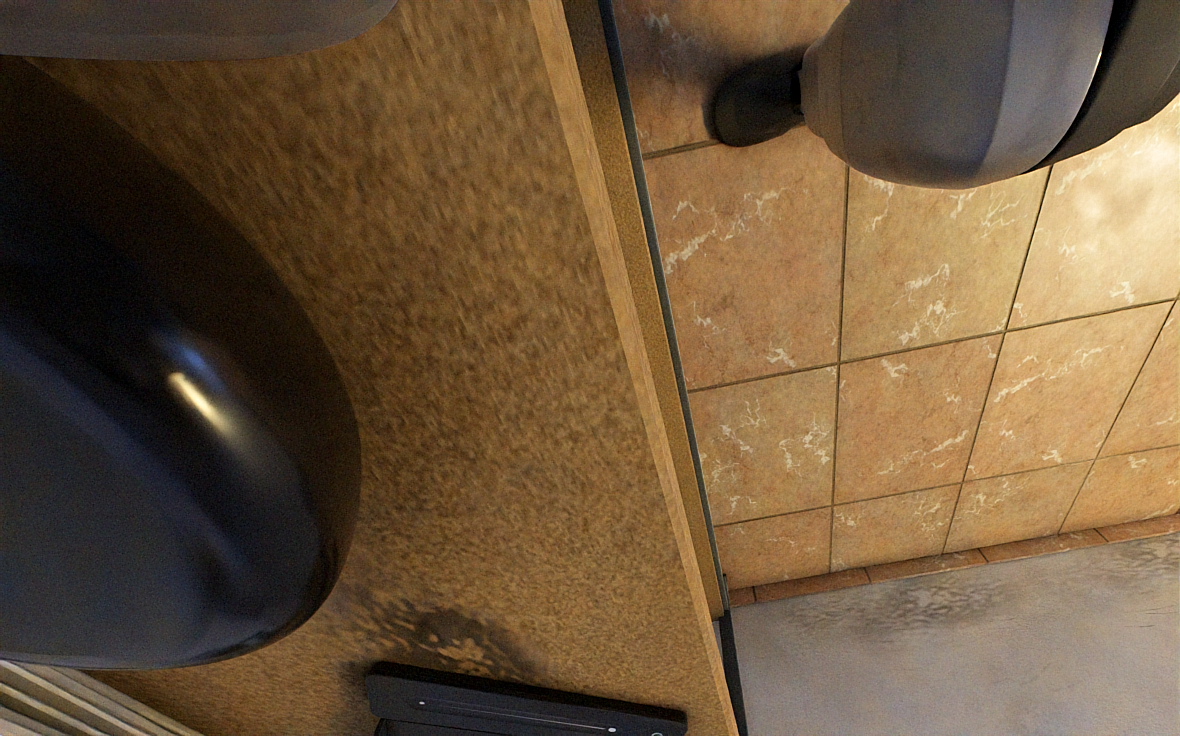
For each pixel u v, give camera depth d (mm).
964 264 827
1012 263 833
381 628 186
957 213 773
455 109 87
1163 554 1240
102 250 61
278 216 96
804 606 1303
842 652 1181
